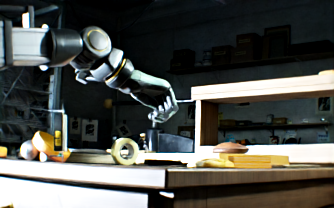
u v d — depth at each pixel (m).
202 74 7.975
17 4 7.398
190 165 0.851
